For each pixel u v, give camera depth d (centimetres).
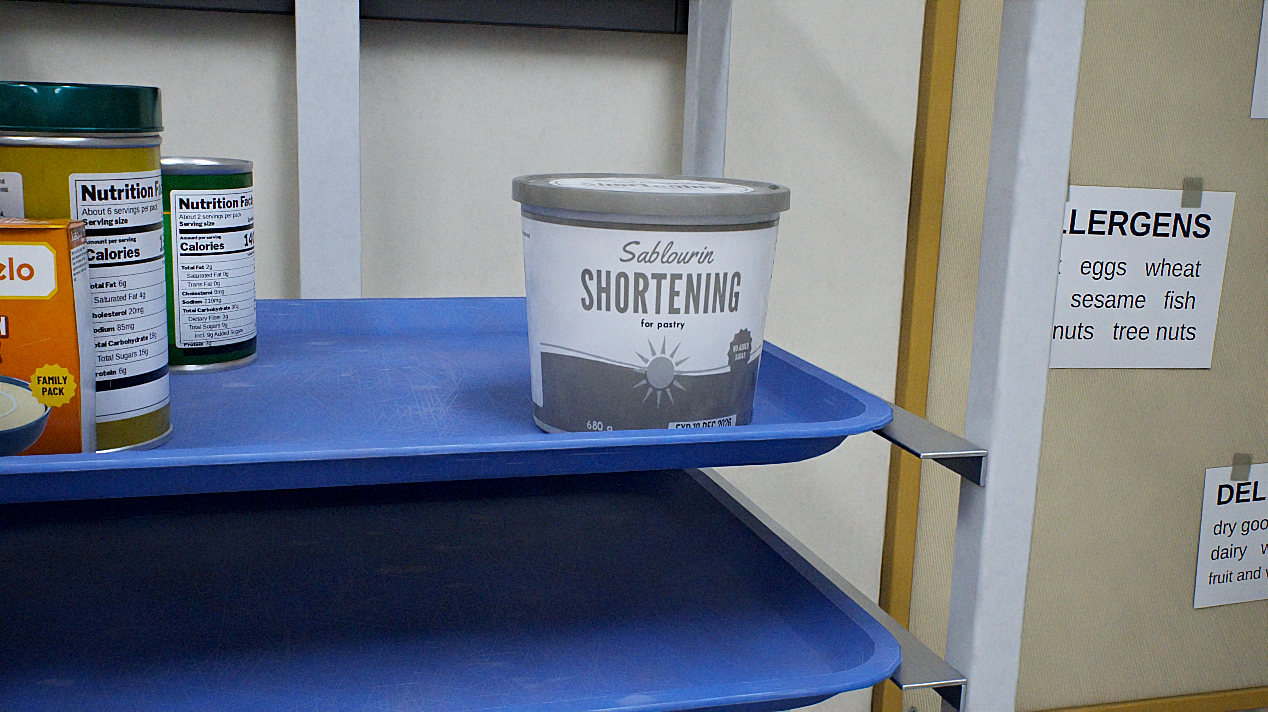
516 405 65.2
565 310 57.0
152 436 55.4
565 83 93.5
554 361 58.1
